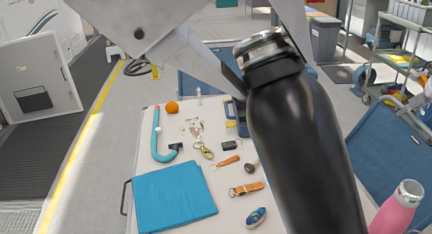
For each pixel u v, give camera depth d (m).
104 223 1.334
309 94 0.173
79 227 1.299
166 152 0.841
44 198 1.470
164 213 0.620
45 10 3.089
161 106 1.099
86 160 1.804
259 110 0.182
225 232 0.581
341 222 0.172
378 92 2.157
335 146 0.174
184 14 0.127
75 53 4.083
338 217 0.172
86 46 4.583
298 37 0.161
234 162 0.789
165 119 1.011
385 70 2.971
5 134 2.125
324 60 3.182
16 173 1.669
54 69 2.109
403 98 1.925
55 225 1.296
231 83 0.187
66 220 1.334
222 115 1.017
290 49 0.189
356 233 0.176
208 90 1.594
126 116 2.315
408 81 2.695
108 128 2.160
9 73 1.982
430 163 0.678
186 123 0.981
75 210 1.403
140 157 0.823
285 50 0.180
